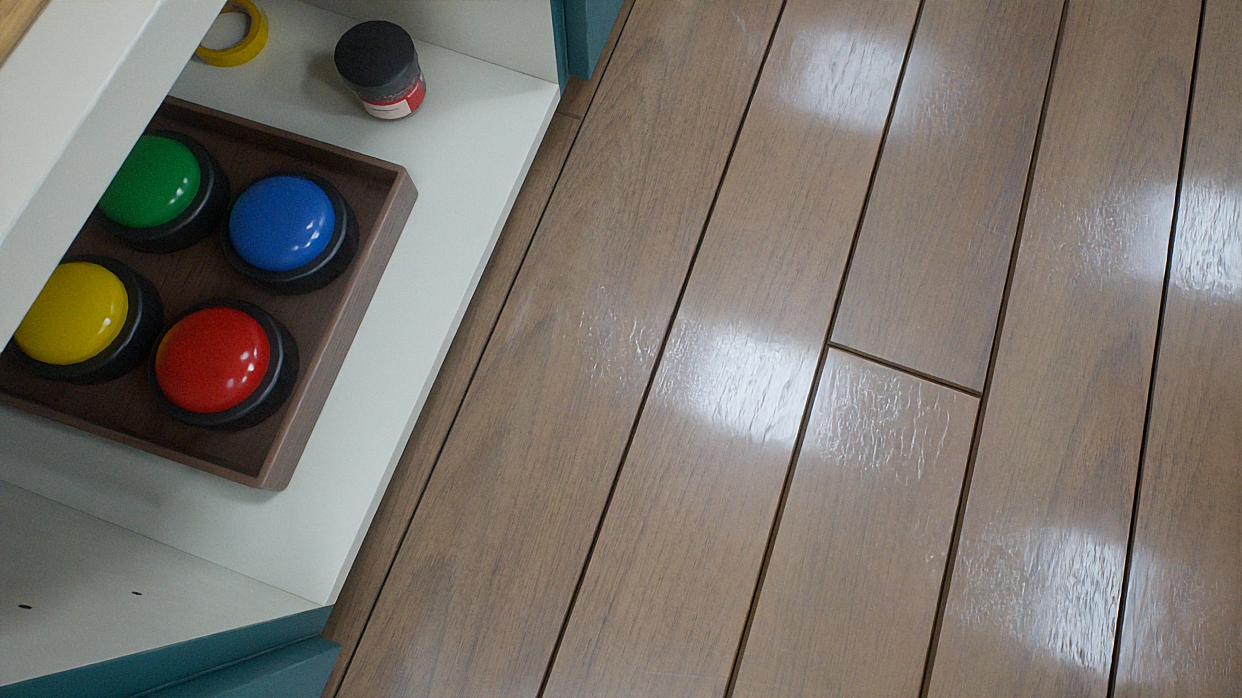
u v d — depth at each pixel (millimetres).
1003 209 624
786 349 582
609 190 619
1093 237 618
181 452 420
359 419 457
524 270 596
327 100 525
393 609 516
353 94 527
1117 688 514
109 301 432
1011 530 544
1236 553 544
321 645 413
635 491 545
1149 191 633
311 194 455
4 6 173
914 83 659
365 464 449
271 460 414
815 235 612
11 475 441
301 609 398
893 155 637
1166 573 538
